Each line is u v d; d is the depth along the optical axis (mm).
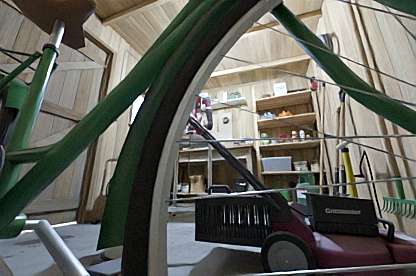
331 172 2020
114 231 191
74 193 1648
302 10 1800
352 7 1115
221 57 241
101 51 2069
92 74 1935
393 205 874
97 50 2022
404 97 794
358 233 633
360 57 1040
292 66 2653
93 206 1720
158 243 160
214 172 2952
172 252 906
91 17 1903
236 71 2742
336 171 1462
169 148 197
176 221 1696
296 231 669
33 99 405
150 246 159
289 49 2325
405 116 171
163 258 161
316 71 2198
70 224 1594
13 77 466
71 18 590
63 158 269
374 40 968
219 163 2775
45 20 600
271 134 2760
